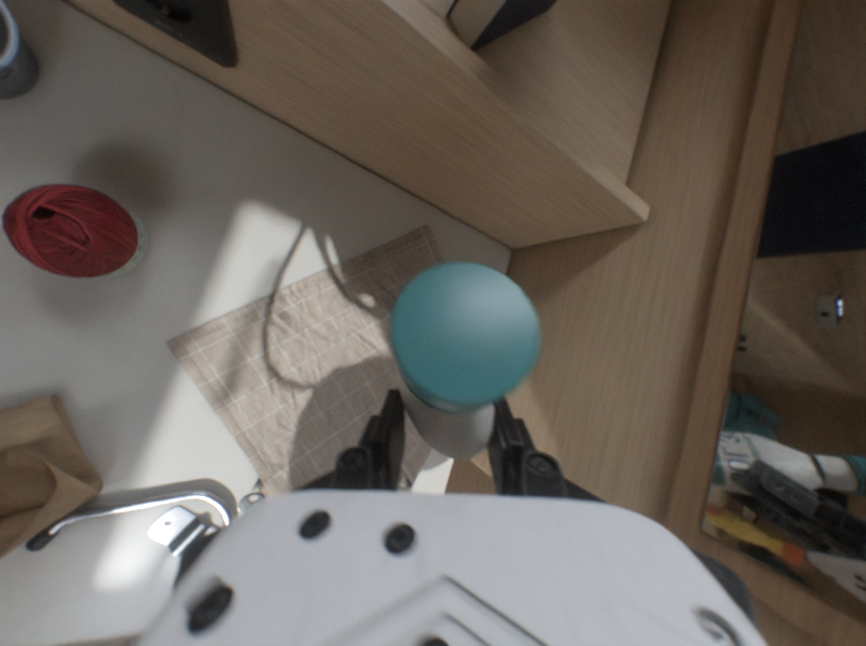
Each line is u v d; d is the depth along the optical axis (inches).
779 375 6.95
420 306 2.56
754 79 9.74
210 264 11.13
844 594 5.45
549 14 10.19
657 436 9.01
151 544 10.68
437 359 2.38
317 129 11.81
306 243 12.55
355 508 2.56
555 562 2.11
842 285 6.57
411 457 14.22
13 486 8.83
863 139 6.96
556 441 11.73
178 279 10.73
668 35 13.13
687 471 7.84
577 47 10.85
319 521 2.43
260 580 2.05
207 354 11.15
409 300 2.58
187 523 11.07
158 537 10.72
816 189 7.37
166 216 10.51
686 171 10.68
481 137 9.50
